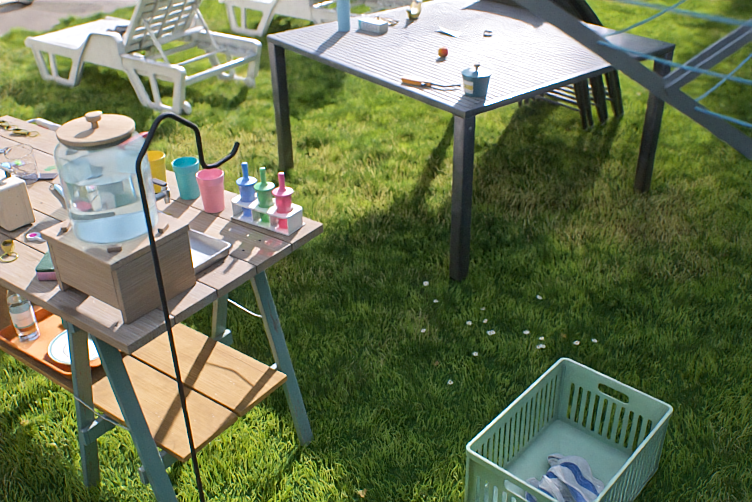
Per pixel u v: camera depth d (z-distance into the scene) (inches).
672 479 89.34
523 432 91.61
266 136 181.26
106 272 64.58
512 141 175.24
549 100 183.23
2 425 99.24
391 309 118.92
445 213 143.16
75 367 77.13
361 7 285.63
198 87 215.27
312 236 80.52
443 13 161.27
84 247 65.34
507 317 116.54
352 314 119.83
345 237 140.72
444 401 102.30
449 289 125.34
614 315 117.98
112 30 214.25
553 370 92.51
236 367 90.20
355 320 117.29
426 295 123.97
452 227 122.83
